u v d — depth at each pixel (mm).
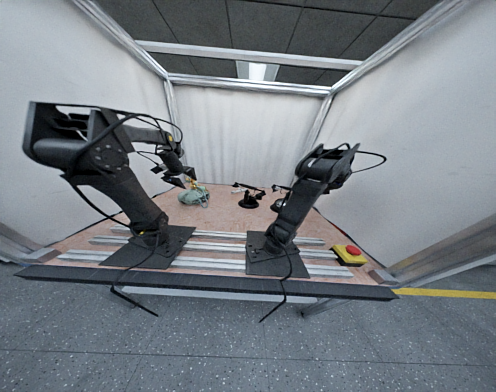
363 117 519
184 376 476
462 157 271
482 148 248
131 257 317
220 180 1175
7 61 273
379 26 909
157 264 303
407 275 296
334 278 331
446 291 888
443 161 299
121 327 590
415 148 349
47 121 157
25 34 290
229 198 840
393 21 870
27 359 486
